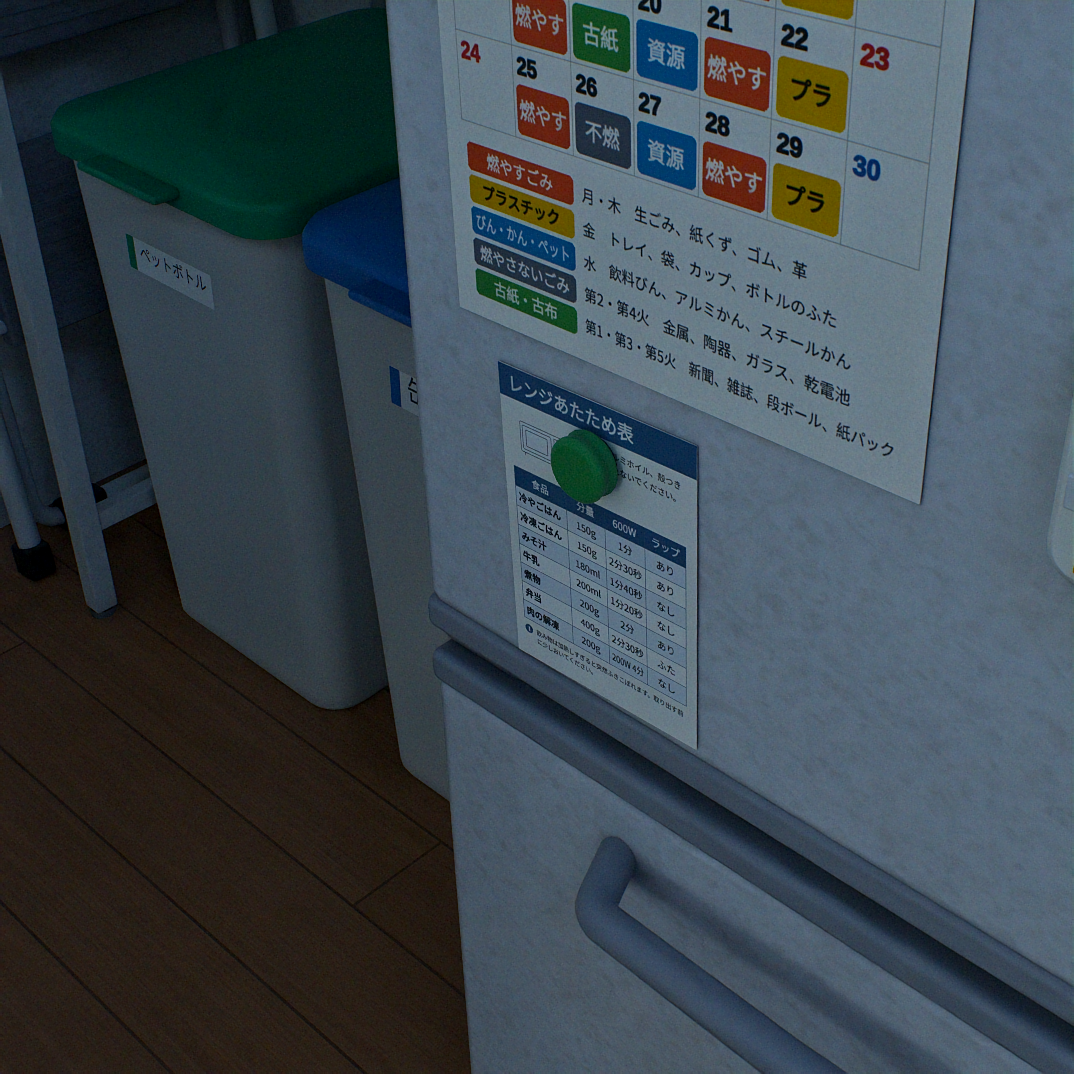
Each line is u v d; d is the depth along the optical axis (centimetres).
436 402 68.5
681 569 61.6
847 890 64.7
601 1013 81.0
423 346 67.5
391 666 130.0
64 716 143.9
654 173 53.8
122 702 145.2
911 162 46.5
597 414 61.2
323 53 135.1
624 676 67.1
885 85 46.0
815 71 47.5
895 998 63.7
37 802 135.3
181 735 141.4
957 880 58.3
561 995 83.2
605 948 69.1
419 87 60.6
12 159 129.7
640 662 65.9
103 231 131.1
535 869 79.5
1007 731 53.5
